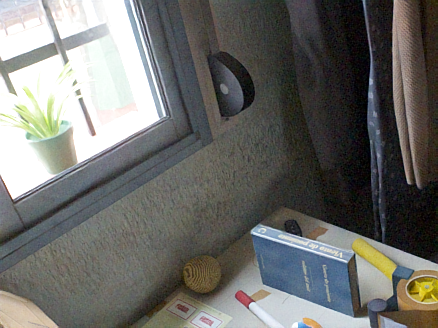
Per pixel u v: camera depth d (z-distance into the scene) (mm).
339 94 1207
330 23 1132
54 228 917
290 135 1368
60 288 966
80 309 1009
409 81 981
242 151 1247
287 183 1405
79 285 995
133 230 1061
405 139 1068
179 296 1128
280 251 1028
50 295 954
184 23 1039
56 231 921
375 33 1069
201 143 1128
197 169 1153
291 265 1031
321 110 1185
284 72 1294
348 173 1334
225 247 1278
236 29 1145
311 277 1014
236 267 1181
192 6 1044
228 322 1043
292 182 1420
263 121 1278
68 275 972
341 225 1662
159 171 1061
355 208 1703
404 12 917
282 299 1075
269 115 1289
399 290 973
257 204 1332
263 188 1335
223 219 1251
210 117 1147
